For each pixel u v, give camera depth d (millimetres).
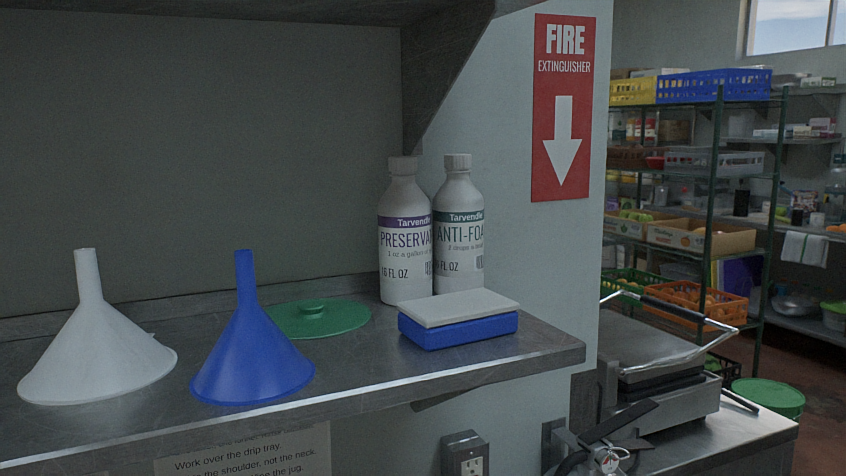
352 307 646
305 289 683
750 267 4307
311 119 655
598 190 840
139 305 613
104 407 431
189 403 435
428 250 651
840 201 3936
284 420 431
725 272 4205
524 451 876
